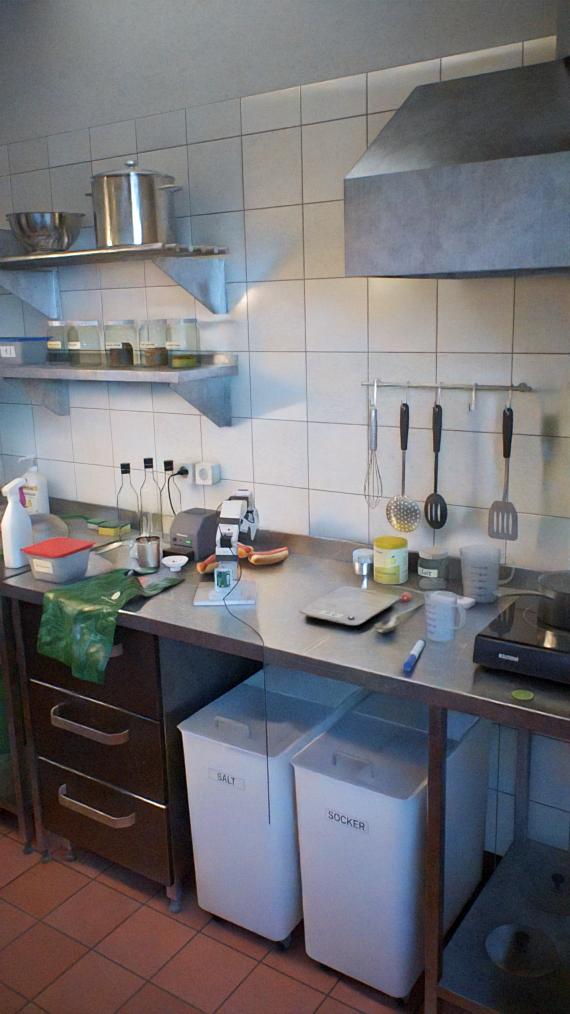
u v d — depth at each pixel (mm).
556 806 2242
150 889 2419
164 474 2794
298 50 2222
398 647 1821
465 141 1520
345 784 1862
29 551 2319
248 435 2566
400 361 2234
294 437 2473
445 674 1682
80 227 2642
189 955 2168
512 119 1516
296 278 2360
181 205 2532
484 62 1961
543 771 2243
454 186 1476
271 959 2147
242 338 2505
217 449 2645
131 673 2154
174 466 2761
